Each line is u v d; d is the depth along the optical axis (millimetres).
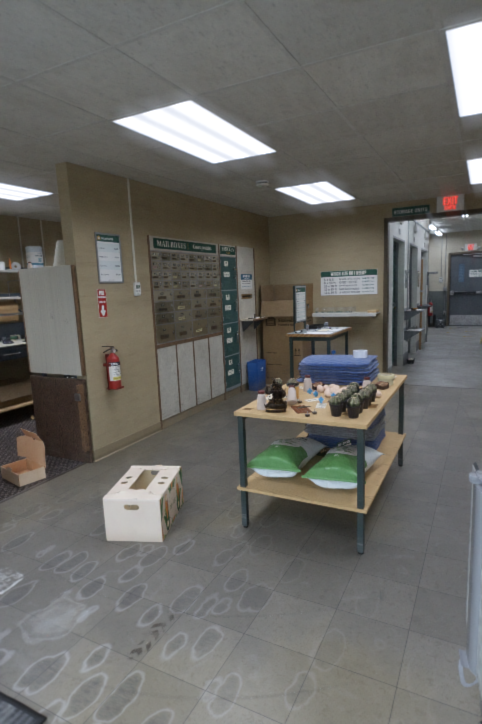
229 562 2428
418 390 6032
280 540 2617
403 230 7259
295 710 1568
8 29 1775
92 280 3852
